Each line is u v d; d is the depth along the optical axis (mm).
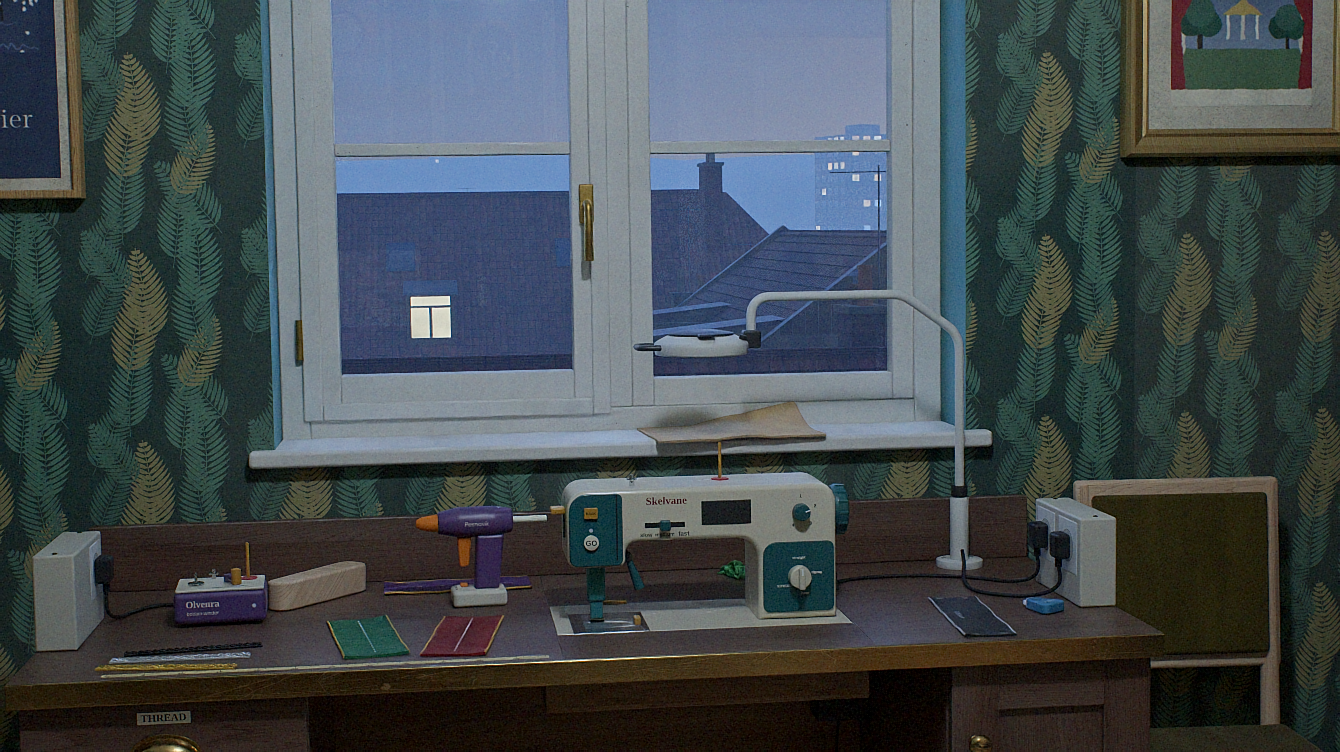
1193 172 3193
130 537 2968
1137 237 3189
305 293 3154
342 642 2566
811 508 2688
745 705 3098
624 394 3254
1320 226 3231
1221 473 3244
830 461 3150
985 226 3152
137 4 2940
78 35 2922
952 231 3229
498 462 3075
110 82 2944
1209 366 3225
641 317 3252
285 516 3037
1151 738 3036
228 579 2739
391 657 2493
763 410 3277
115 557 2967
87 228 2958
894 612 2734
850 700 3044
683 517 2664
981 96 3132
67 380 2973
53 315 2962
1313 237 3231
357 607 2826
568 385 3235
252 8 2964
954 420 3246
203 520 3020
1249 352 3233
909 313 3315
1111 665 2585
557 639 2587
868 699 3058
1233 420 3239
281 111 3135
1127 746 2598
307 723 2464
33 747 2399
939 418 3331
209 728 2427
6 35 2892
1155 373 3213
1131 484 3121
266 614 2722
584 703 2608
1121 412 3211
